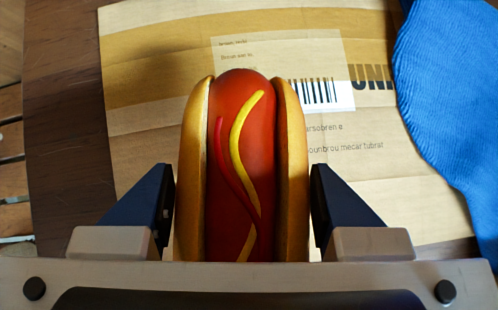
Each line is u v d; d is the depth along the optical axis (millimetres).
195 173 109
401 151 179
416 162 179
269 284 73
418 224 186
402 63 162
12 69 544
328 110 178
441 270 71
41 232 204
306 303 57
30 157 196
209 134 111
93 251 92
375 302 56
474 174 160
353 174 183
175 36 175
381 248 86
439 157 169
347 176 184
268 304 58
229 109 106
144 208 105
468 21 133
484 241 178
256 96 104
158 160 189
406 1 154
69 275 78
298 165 107
